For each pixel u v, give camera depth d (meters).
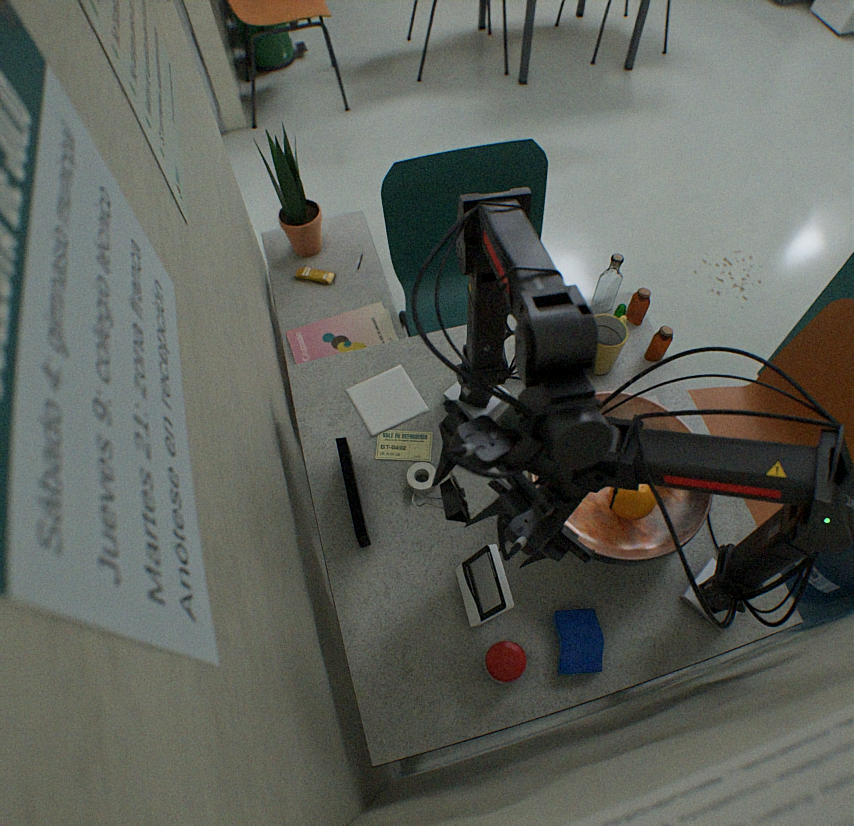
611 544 0.892
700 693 0.951
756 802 0.263
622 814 0.336
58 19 0.434
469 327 0.879
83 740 0.239
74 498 0.292
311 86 2.789
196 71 1.220
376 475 1.029
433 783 0.985
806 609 1.650
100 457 0.336
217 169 1.198
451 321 1.544
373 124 2.634
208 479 0.568
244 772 0.423
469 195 0.667
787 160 2.566
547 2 3.204
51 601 0.246
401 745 0.839
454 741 0.841
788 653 1.042
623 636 0.908
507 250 0.585
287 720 0.597
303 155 2.533
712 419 1.417
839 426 0.541
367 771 1.021
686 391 1.107
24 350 0.276
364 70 2.852
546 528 0.704
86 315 0.363
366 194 2.408
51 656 0.235
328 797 0.665
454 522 0.992
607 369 1.105
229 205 1.263
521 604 0.932
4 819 0.182
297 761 0.583
